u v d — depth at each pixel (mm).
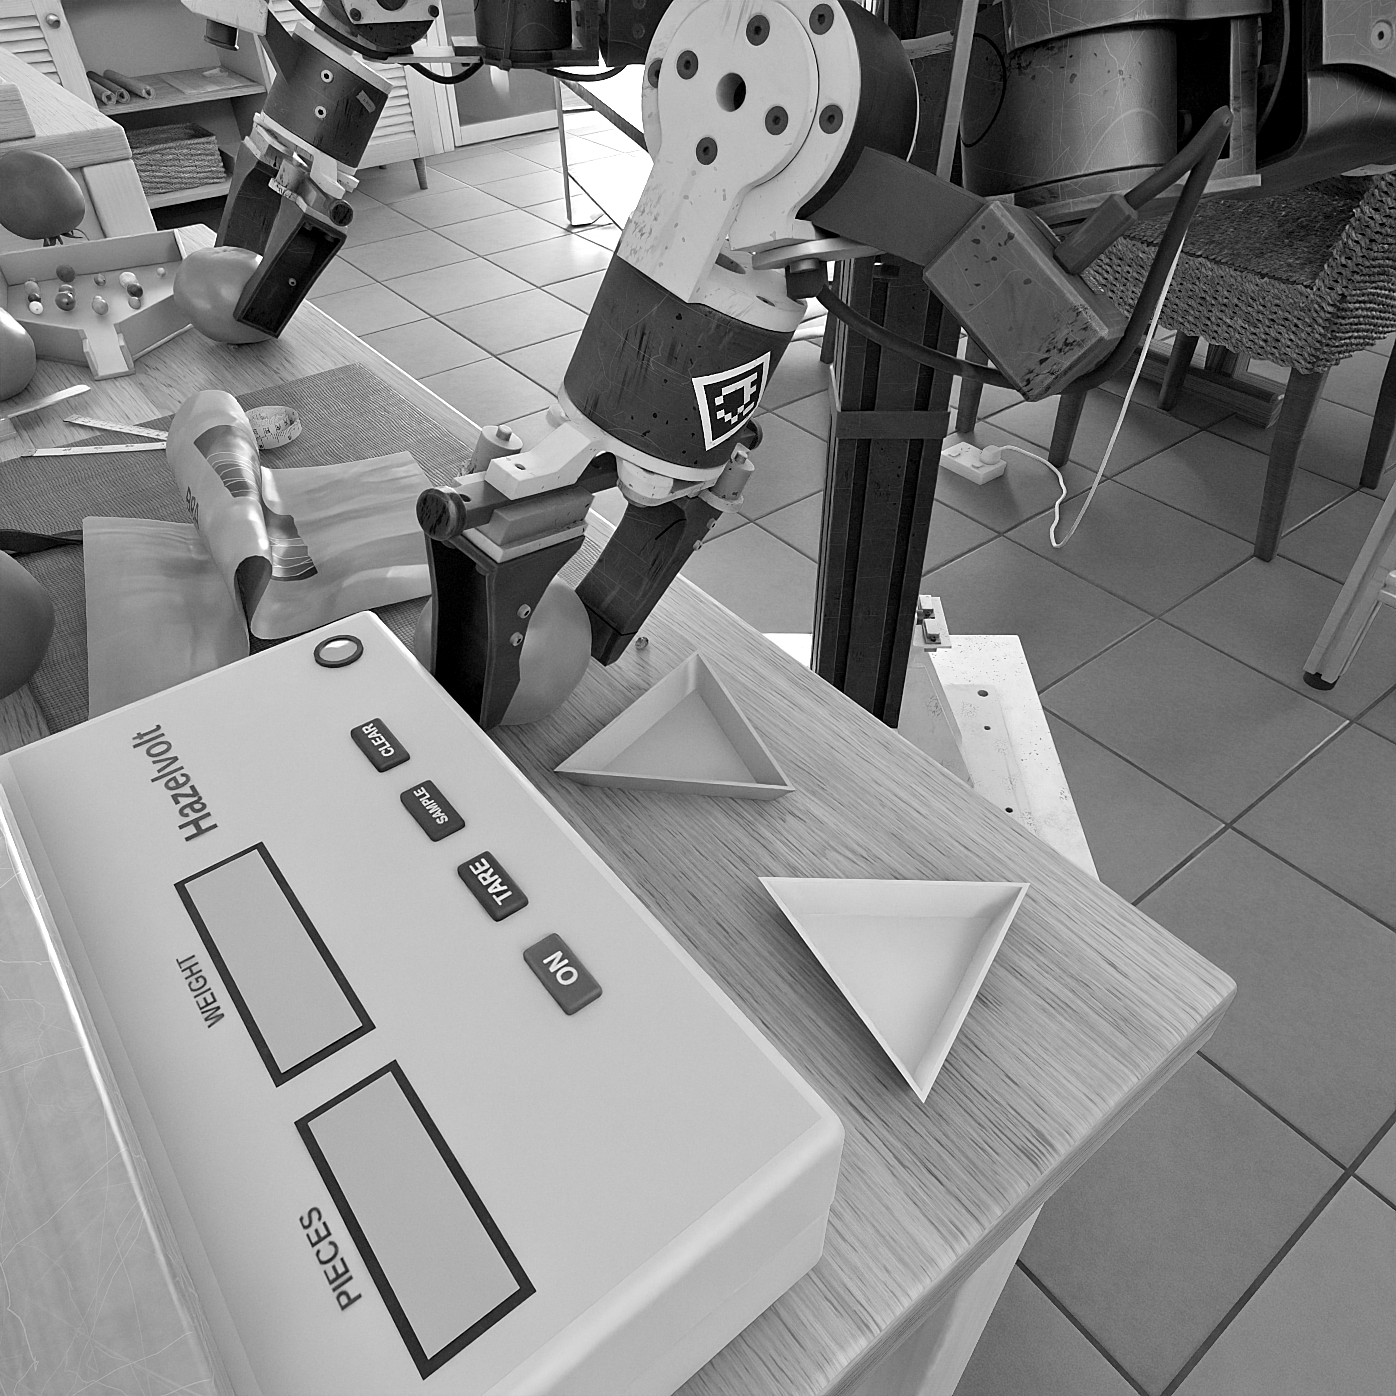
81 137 798
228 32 557
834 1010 294
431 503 256
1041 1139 266
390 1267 179
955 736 823
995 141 278
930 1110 272
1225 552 1887
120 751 276
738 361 286
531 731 383
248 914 235
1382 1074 1130
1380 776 1463
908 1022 289
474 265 3069
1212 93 279
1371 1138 1080
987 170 283
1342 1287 974
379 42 580
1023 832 343
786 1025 291
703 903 323
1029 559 1880
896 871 331
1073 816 785
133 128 3352
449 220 3387
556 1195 188
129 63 3261
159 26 3260
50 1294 163
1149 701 1587
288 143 597
